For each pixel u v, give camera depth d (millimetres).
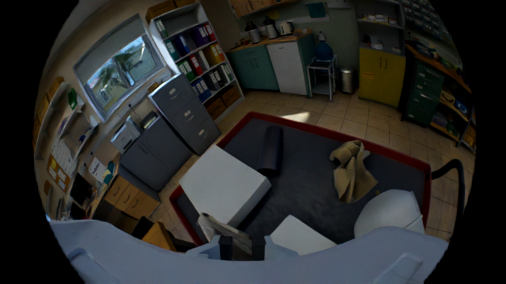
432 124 623
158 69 1616
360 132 1210
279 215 288
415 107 764
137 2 746
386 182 225
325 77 1973
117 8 547
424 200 123
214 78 1945
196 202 326
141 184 1313
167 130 1495
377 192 181
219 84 2044
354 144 275
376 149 282
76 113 655
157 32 1085
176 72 1586
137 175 1283
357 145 282
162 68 1543
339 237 202
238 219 289
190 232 292
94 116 953
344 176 258
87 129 798
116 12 581
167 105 1316
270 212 300
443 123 454
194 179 385
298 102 1919
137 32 1070
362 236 51
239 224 301
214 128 1880
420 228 54
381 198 143
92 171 799
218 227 122
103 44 726
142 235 866
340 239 198
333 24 1256
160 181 1549
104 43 732
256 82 2355
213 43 1832
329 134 379
